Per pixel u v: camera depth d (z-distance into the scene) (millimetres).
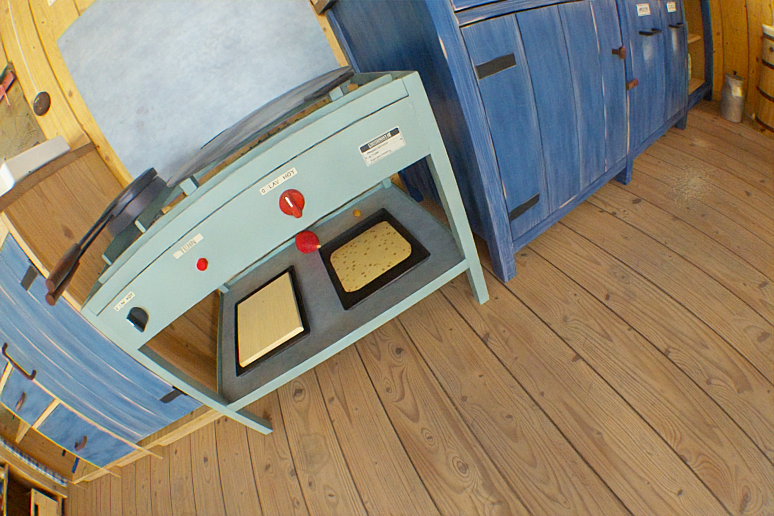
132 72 563
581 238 792
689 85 970
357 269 780
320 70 839
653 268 626
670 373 445
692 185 731
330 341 647
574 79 554
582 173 719
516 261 828
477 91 480
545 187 678
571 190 730
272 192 413
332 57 832
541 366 595
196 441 724
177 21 557
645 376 471
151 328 412
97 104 542
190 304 431
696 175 749
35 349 340
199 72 676
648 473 337
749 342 367
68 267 248
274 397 776
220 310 875
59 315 366
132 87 586
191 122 739
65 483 472
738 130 780
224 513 522
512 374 609
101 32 432
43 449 474
